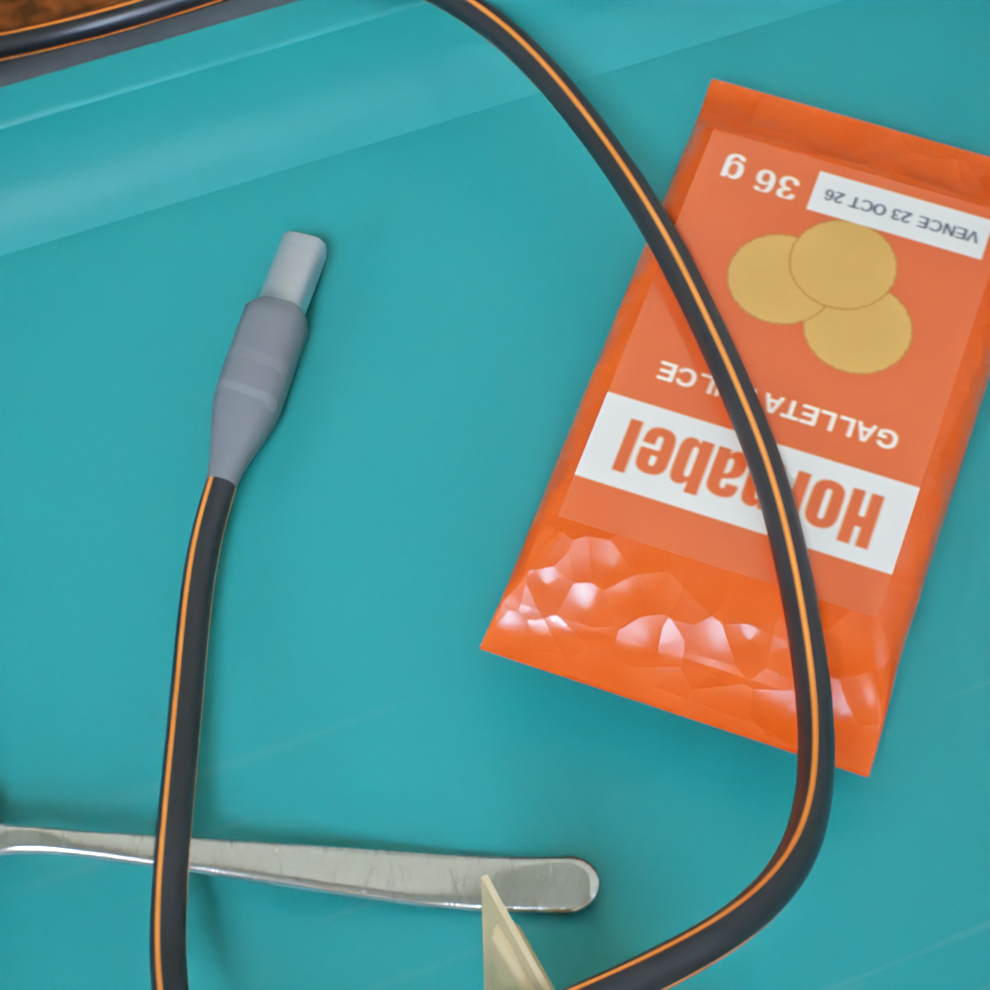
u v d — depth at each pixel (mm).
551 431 438
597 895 393
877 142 451
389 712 412
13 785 406
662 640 402
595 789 405
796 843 345
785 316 419
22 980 390
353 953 392
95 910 395
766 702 397
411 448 436
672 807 403
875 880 397
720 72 476
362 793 405
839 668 395
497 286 452
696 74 476
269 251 457
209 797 404
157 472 434
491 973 346
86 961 391
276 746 409
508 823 402
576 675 400
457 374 443
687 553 397
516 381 443
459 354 445
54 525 429
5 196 457
